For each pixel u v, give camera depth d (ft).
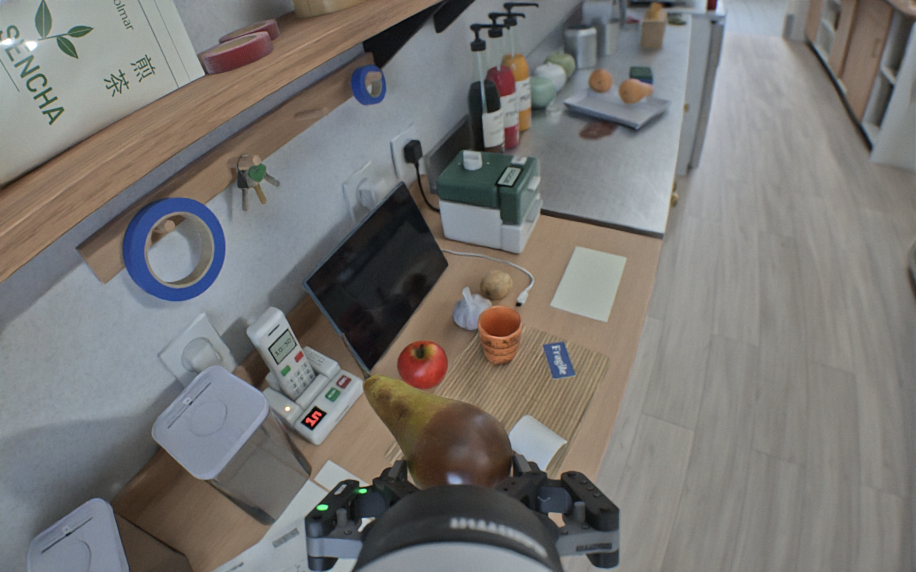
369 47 2.285
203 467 1.302
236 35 1.307
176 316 1.790
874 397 3.354
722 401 4.059
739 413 3.891
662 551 3.212
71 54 0.865
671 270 5.634
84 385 1.505
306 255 2.361
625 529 3.474
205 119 0.977
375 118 2.557
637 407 4.354
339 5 1.498
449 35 3.013
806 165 6.441
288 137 1.984
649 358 4.752
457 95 3.304
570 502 0.641
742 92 8.969
